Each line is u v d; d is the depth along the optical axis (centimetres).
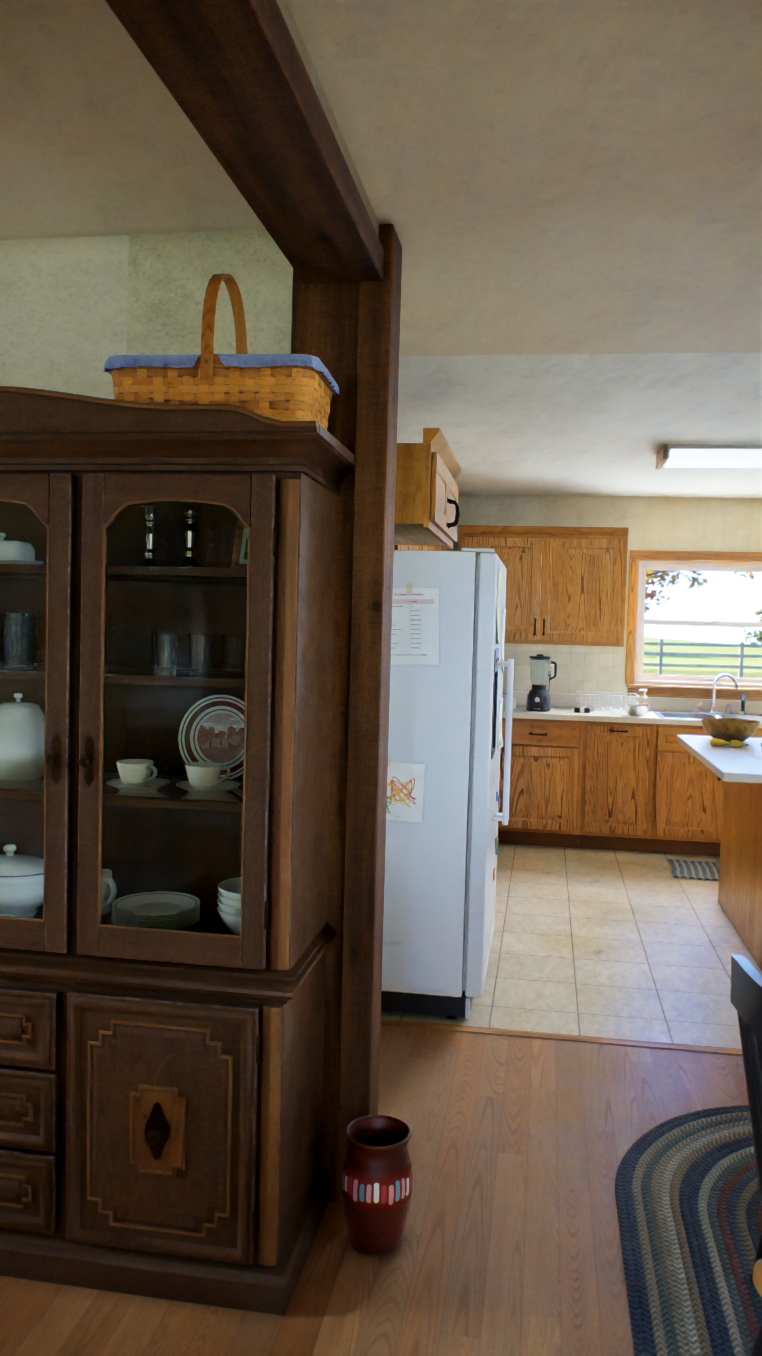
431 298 297.4
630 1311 216.2
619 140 197.7
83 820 219.2
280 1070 212.0
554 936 485.1
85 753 218.2
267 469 211.0
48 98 187.2
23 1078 218.7
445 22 160.4
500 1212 253.1
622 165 208.4
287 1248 221.2
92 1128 217.0
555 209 231.5
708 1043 362.0
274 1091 211.7
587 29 161.1
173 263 252.4
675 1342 206.7
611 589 694.3
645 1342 206.5
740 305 295.0
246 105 161.1
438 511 377.8
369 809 249.3
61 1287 219.3
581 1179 269.5
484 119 191.1
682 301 293.2
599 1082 328.4
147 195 229.8
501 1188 264.1
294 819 215.1
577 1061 344.1
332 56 171.1
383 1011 384.5
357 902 250.8
